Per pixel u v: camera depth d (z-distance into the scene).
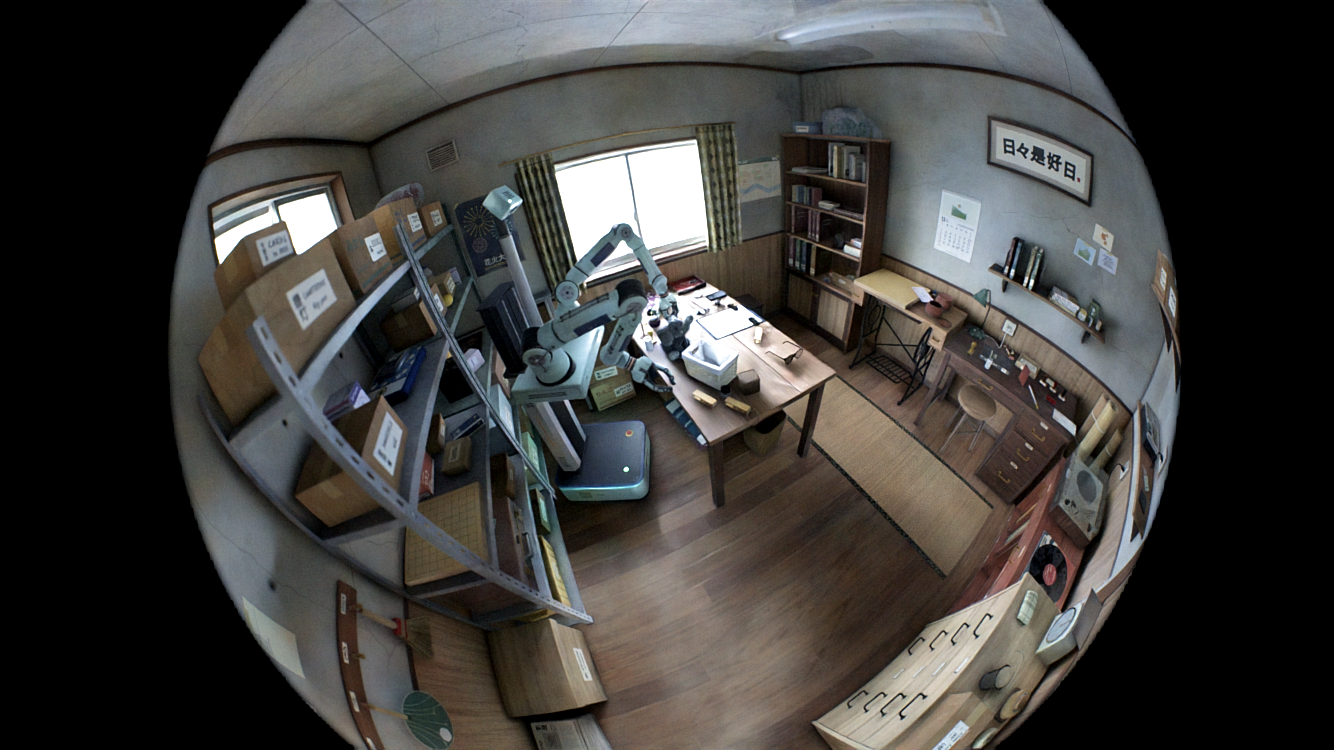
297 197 0.589
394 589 0.577
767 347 1.728
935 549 1.205
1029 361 1.225
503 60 0.955
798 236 2.665
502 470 1.525
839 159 1.958
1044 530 0.595
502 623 1.070
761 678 0.946
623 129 1.818
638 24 0.941
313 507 0.392
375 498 0.437
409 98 0.866
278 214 0.481
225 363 0.176
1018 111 0.720
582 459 1.831
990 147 1.016
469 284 1.726
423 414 0.767
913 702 0.374
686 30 1.079
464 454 1.069
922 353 1.795
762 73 1.919
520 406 2.229
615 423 2.052
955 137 1.216
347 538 0.435
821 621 1.114
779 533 1.554
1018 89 0.628
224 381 0.179
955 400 1.918
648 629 1.221
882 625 0.997
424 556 0.730
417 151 1.303
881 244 2.146
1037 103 0.563
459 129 1.368
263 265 0.255
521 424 2.113
